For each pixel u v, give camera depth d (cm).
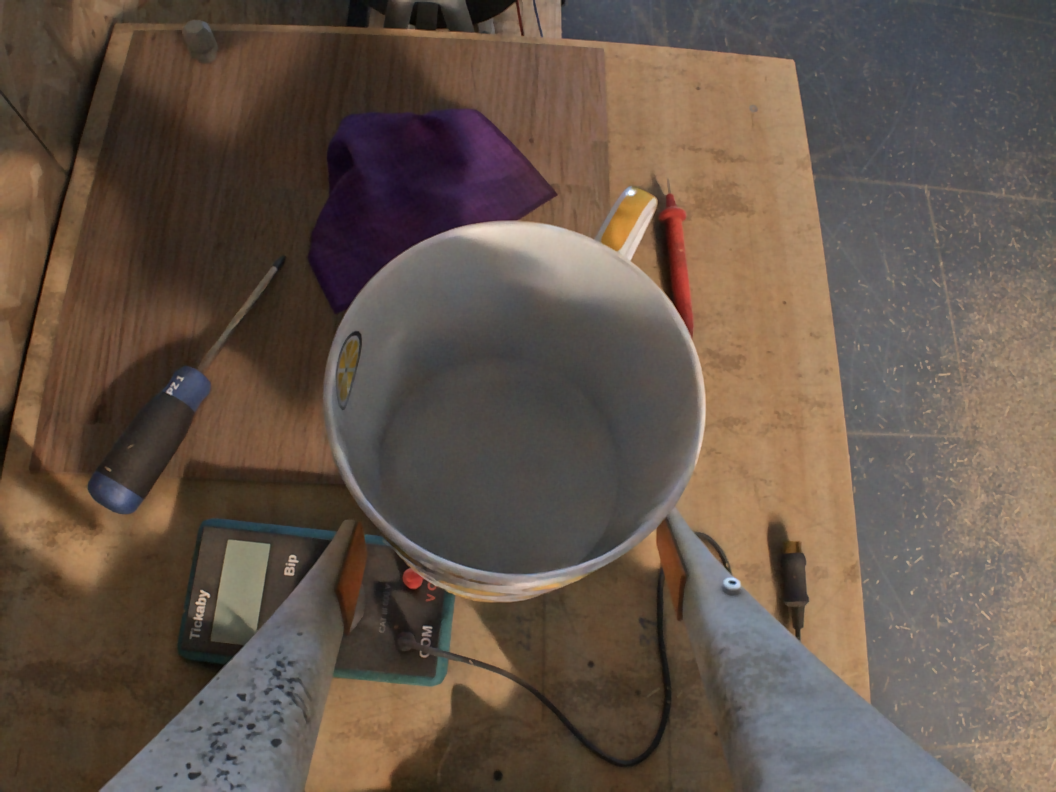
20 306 50.4
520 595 17.9
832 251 157.3
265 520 47.9
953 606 136.0
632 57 61.4
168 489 48.0
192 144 55.5
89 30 56.7
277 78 57.8
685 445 16.1
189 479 48.3
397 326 18.6
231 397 49.8
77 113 56.2
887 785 10.2
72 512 47.0
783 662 12.7
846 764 10.7
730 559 49.3
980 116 172.9
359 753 44.1
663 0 175.3
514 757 44.7
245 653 13.4
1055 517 142.9
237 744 11.4
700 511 50.2
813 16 177.9
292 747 11.8
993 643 134.3
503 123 58.0
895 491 142.1
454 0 66.3
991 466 145.2
